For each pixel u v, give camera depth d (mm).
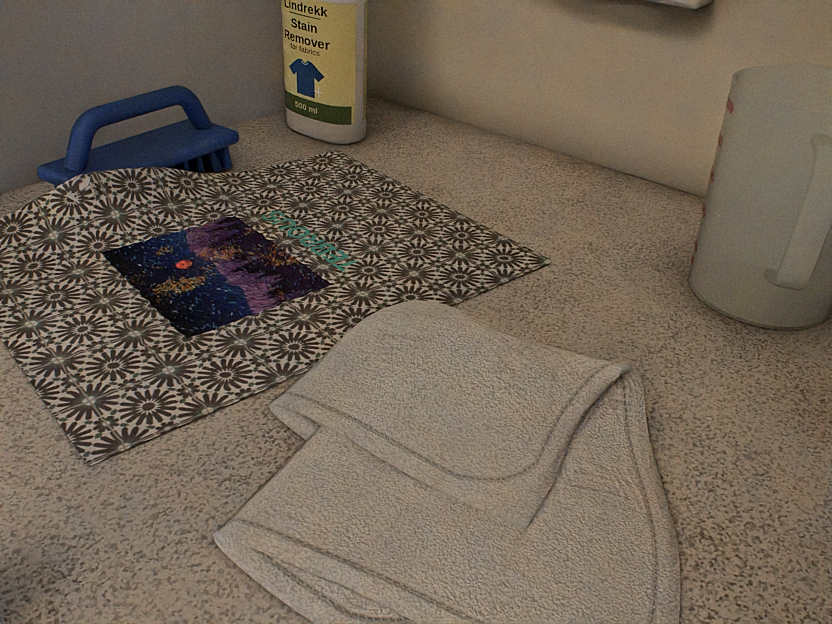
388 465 368
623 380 399
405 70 840
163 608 304
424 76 827
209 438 388
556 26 706
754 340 490
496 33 749
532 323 493
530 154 746
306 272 531
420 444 369
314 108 730
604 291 532
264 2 773
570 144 747
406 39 822
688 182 686
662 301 525
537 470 366
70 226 545
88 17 638
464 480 357
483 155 737
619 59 681
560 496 357
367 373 412
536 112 757
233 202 618
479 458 367
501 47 752
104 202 561
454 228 599
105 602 305
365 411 391
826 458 399
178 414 400
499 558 323
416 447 368
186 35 718
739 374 458
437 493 354
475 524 337
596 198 665
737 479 382
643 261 572
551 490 360
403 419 378
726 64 625
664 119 677
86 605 304
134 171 587
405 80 846
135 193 578
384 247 567
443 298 510
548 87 737
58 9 616
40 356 436
